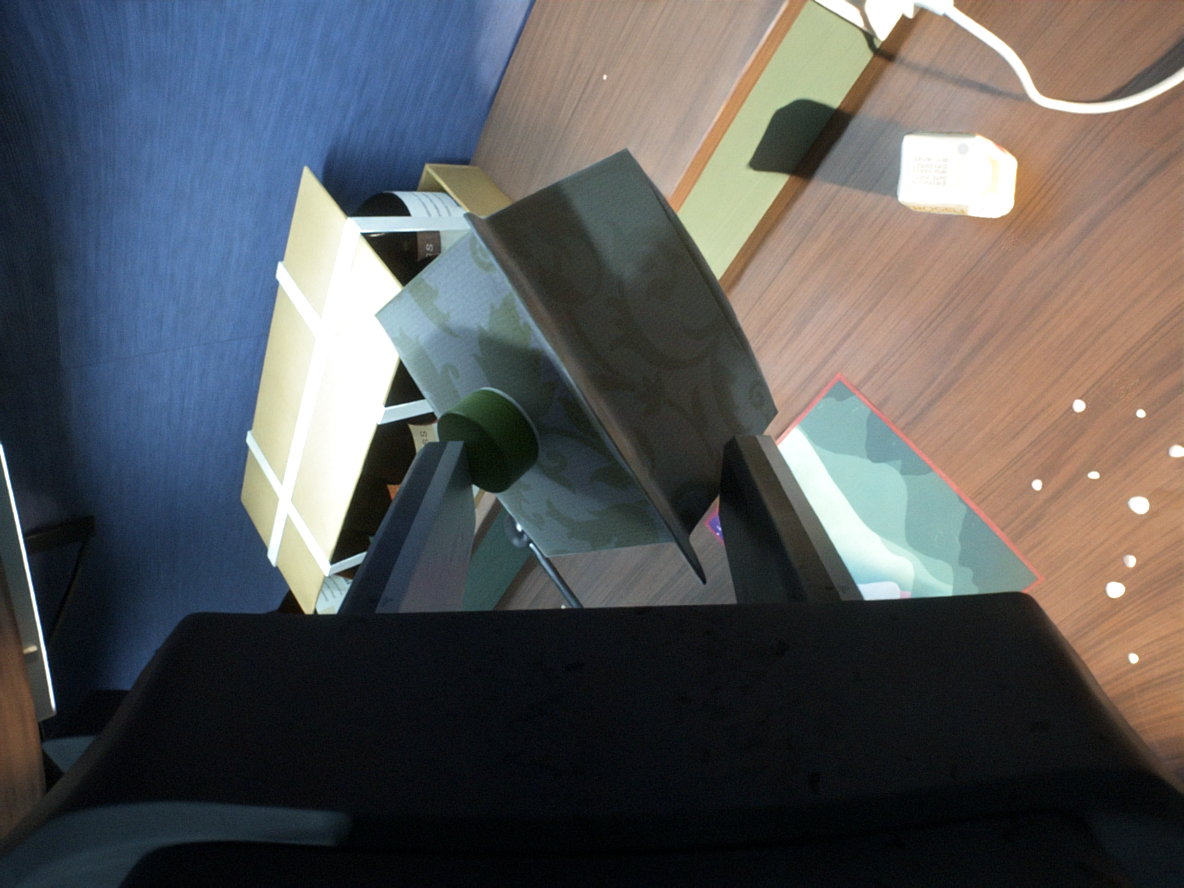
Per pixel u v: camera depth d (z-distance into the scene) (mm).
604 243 133
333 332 409
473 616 70
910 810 52
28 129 298
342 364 408
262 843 51
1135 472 388
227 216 401
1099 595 415
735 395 150
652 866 51
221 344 473
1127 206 361
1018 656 64
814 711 60
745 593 116
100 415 439
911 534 493
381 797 53
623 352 129
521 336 120
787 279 513
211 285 430
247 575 726
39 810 60
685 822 52
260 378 524
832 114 464
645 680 63
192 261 407
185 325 439
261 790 53
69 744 70
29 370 379
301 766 55
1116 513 400
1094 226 375
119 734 57
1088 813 53
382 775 55
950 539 475
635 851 52
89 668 646
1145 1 343
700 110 364
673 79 370
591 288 127
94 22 285
